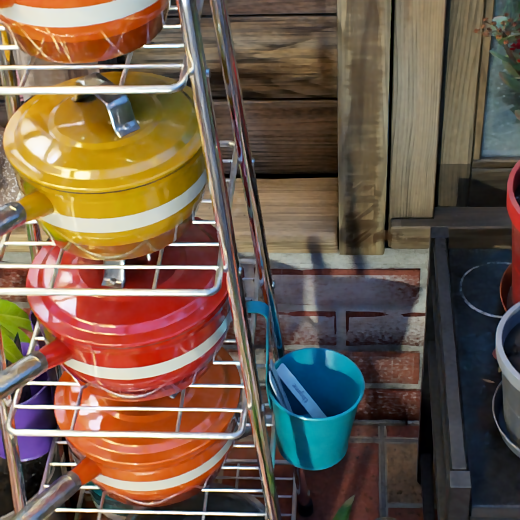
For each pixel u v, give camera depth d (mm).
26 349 1357
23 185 990
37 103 1034
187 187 993
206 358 1106
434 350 1370
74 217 974
